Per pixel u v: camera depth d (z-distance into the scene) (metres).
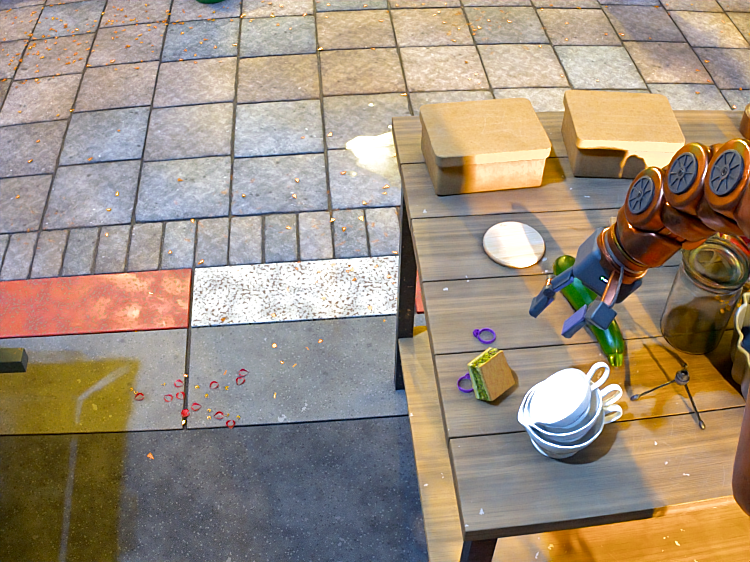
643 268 0.955
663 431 1.168
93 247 2.510
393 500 1.962
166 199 2.654
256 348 2.258
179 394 2.153
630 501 1.094
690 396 1.170
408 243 1.815
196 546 1.868
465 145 1.444
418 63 3.182
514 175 1.483
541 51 3.263
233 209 2.624
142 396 2.145
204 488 1.972
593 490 1.106
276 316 2.334
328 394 2.163
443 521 1.709
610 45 3.320
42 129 2.911
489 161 1.444
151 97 3.030
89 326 2.297
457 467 1.131
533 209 1.474
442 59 3.204
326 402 2.147
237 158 2.799
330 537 1.895
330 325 2.315
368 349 2.262
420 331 2.047
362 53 3.224
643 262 0.932
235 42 3.280
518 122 1.492
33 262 2.466
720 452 1.143
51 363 2.207
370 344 2.273
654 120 1.510
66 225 2.573
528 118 1.501
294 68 3.152
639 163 1.508
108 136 2.875
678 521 1.701
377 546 1.881
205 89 3.059
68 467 1.994
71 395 2.139
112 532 1.881
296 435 2.079
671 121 1.510
